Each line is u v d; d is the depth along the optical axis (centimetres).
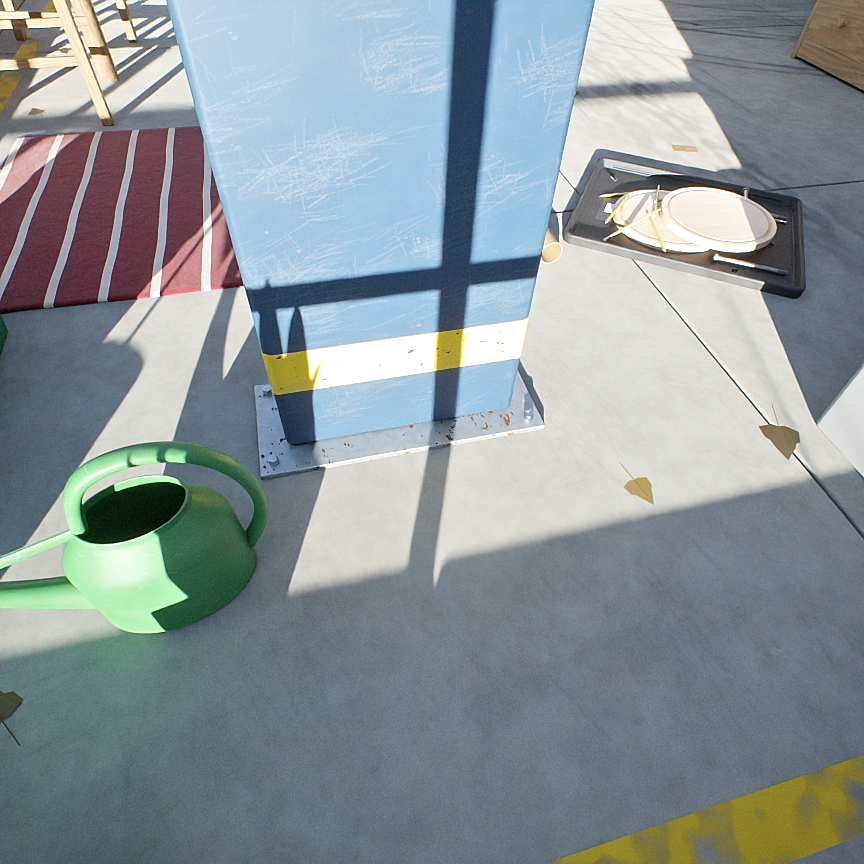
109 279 127.2
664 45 256.7
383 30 54.1
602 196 161.3
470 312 84.4
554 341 120.6
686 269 138.8
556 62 60.3
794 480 99.0
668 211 149.3
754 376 116.0
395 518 90.9
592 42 255.4
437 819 65.2
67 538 65.6
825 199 167.0
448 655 77.2
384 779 67.5
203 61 52.3
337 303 77.0
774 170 178.2
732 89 223.5
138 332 117.2
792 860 64.0
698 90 221.3
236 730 70.3
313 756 68.8
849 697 75.8
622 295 132.2
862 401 97.0
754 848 64.6
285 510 91.0
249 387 108.3
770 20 290.9
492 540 89.0
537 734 71.3
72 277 127.2
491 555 87.3
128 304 122.9
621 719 72.9
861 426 98.1
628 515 93.0
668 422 106.8
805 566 88.2
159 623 75.1
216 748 68.9
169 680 73.7
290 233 67.5
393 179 65.6
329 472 96.2
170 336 116.8
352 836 63.8
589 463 99.7
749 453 102.6
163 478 70.4
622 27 272.4
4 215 142.5
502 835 64.5
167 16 255.2
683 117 203.1
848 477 99.9
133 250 134.9
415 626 79.6
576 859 63.3
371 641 78.0
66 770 66.8
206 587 74.3
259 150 59.5
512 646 78.4
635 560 87.7
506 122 63.9
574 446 102.0
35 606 70.0
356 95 57.8
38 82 200.3
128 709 71.3
